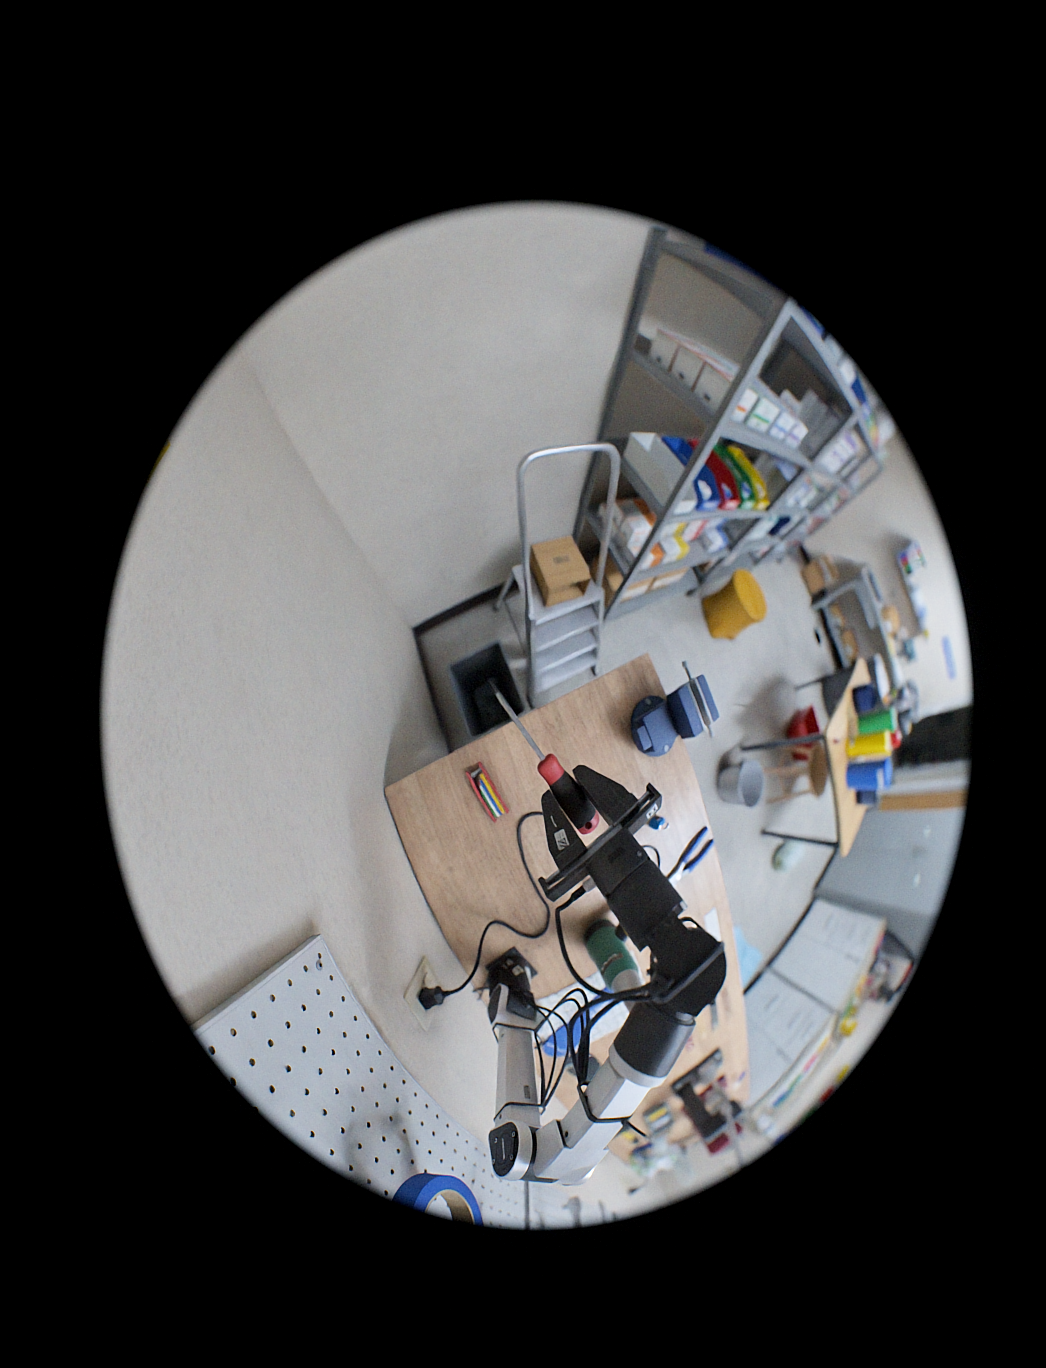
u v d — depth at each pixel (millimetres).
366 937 265
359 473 523
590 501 1126
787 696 1685
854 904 903
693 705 460
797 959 1048
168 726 79
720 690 1608
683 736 487
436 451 605
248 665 208
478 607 1544
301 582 368
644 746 495
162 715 73
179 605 93
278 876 172
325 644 435
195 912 60
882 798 1447
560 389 548
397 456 551
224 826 124
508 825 520
